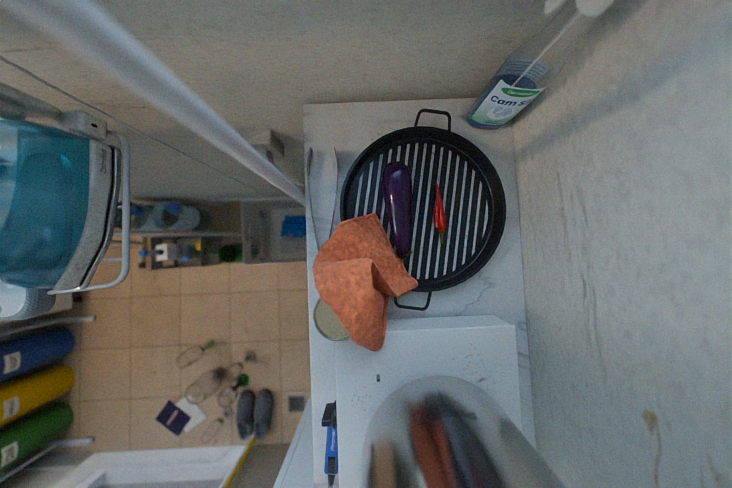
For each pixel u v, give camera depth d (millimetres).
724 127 149
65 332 1104
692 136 164
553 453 307
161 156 572
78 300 1121
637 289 202
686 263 169
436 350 285
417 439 174
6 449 899
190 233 881
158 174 701
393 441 185
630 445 213
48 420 1026
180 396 1112
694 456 170
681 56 167
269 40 266
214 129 140
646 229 193
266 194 1018
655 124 184
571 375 274
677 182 172
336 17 243
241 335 1127
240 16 238
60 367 1097
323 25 251
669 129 176
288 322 1132
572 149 259
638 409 205
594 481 250
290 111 407
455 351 285
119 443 1101
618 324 218
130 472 1084
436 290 326
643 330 198
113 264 1140
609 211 222
